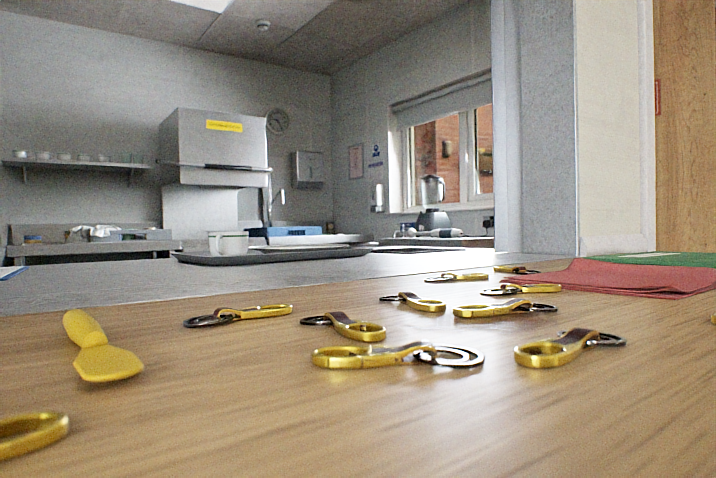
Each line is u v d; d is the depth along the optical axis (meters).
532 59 0.984
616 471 0.117
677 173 1.909
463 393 0.176
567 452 0.128
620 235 1.020
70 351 0.252
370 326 0.282
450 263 0.798
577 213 0.918
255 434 0.145
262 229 3.554
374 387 0.186
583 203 0.938
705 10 1.799
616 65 1.019
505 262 0.791
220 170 3.200
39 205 3.158
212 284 0.557
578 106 0.923
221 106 3.911
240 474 0.121
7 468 0.125
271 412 0.162
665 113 1.937
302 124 4.375
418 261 0.884
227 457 0.130
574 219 0.921
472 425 0.147
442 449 0.132
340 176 4.453
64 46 3.230
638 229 1.091
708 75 1.802
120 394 0.183
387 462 0.125
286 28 3.448
